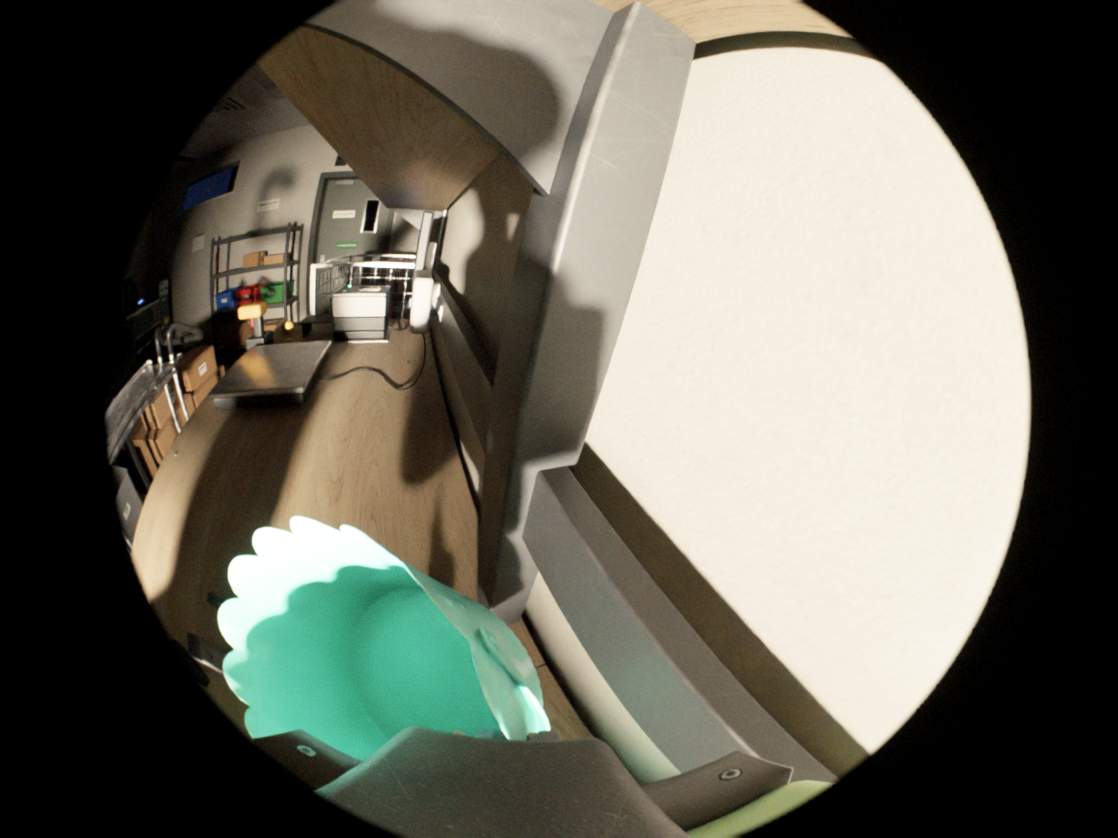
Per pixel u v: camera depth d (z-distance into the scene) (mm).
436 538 337
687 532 110
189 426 215
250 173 902
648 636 73
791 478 73
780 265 71
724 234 87
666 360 120
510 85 55
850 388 56
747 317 85
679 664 62
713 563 97
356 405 527
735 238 84
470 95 53
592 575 100
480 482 417
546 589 237
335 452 395
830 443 62
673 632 74
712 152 81
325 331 826
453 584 286
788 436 75
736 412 92
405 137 207
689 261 104
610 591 91
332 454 388
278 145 958
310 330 787
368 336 841
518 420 118
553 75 57
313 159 1422
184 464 157
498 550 162
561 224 83
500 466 141
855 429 54
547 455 136
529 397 113
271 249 1697
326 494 319
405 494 383
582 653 186
